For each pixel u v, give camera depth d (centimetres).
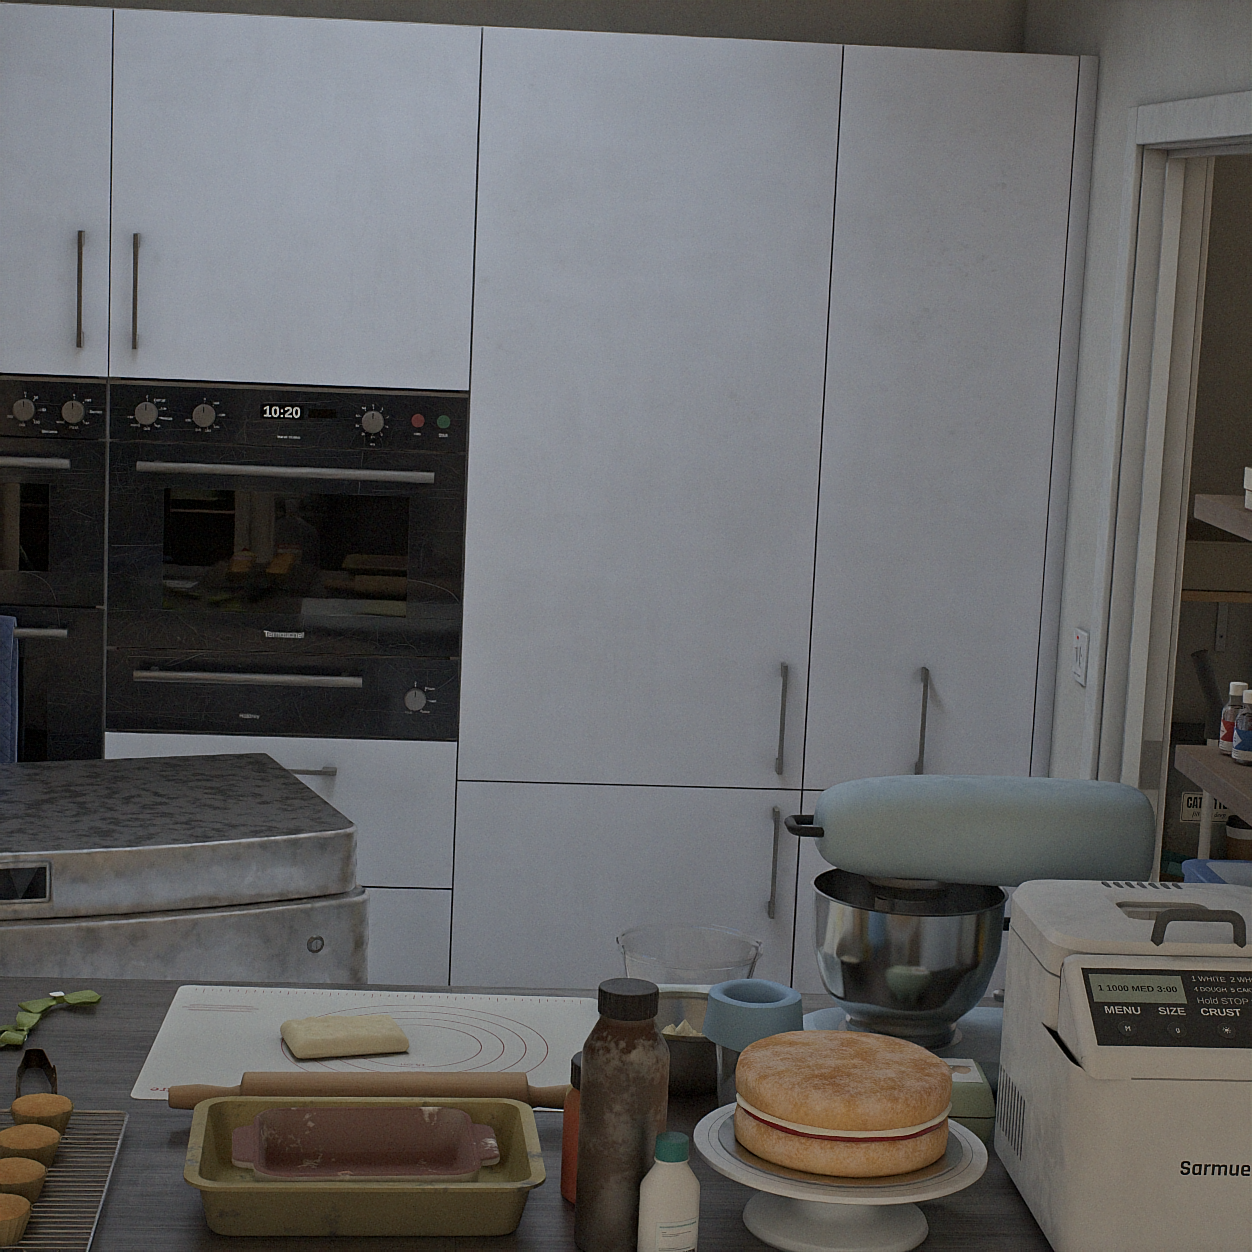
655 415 438.3
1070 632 441.2
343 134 427.3
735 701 447.0
